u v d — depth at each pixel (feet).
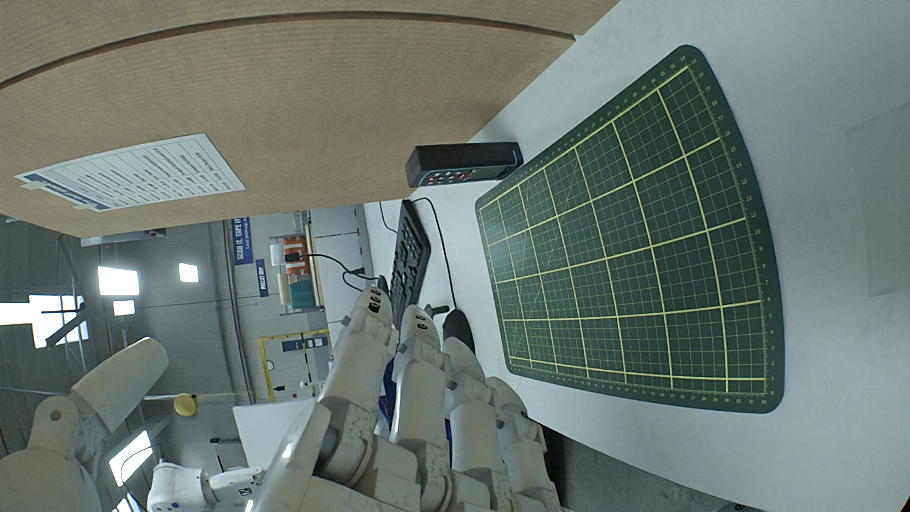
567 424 1.031
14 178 0.854
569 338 1.022
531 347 1.239
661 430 0.639
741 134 0.446
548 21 0.750
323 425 0.184
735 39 0.403
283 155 1.383
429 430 0.239
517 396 0.377
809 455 0.217
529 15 0.726
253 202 1.997
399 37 0.773
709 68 0.477
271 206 2.169
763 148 0.402
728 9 0.393
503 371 1.477
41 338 17.381
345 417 0.208
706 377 0.529
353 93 1.006
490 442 0.264
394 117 1.221
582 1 0.667
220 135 1.087
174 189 1.483
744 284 0.458
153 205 1.650
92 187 1.191
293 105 1.007
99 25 0.463
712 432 0.486
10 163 0.752
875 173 0.168
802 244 0.334
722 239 0.511
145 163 1.130
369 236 4.333
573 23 0.757
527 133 1.154
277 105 0.986
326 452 0.181
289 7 0.605
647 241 0.714
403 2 0.652
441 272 2.120
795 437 0.270
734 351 0.467
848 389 0.181
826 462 0.166
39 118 0.631
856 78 0.171
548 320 1.131
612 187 0.810
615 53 0.722
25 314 13.059
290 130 1.172
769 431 0.339
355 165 1.675
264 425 6.497
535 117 1.096
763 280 0.414
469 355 0.402
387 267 3.560
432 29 0.757
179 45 0.617
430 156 1.111
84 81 0.593
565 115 0.955
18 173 0.836
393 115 1.203
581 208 0.936
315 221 4.847
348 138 1.338
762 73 0.368
